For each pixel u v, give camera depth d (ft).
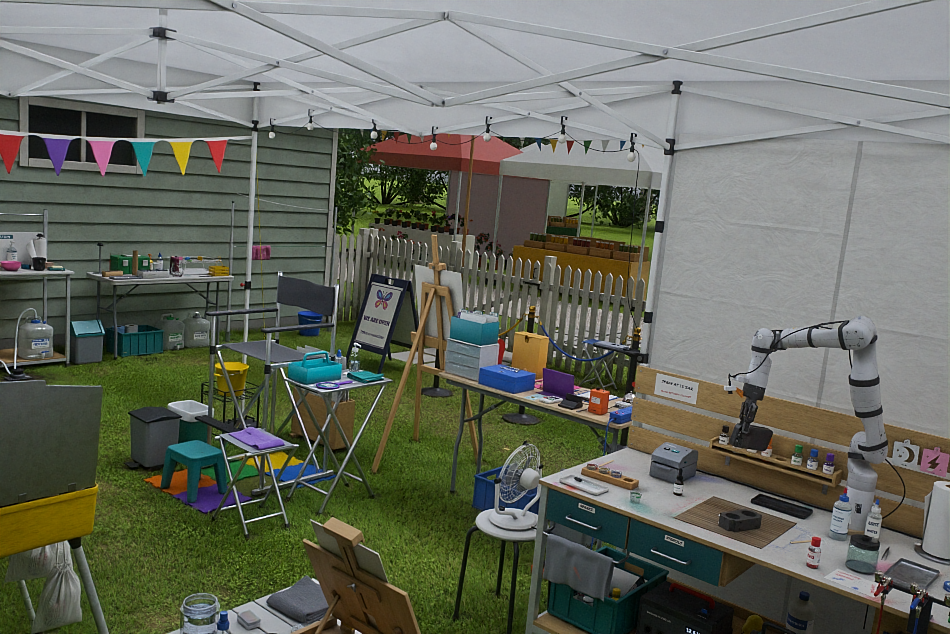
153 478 15.647
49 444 7.643
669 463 10.606
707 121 11.631
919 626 7.614
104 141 15.629
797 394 11.040
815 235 10.750
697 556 9.035
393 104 15.499
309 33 14.508
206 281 25.682
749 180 11.250
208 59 16.456
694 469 10.903
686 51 6.399
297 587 7.152
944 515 8.883
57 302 24.279
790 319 11.030
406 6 12.310
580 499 9.964
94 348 23.524
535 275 28.430
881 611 7.688
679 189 11.906
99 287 24.449
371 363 26.516
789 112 10.911
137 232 25.739
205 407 17.215
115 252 25.317
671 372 12.188
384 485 16.374
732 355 11.571
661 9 9.925
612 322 26.400
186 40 10.662
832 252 10.630
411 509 15.336
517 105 13.702
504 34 12.004
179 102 16.577
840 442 10.047
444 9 11.922
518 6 10.996
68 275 22.535
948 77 9.673
